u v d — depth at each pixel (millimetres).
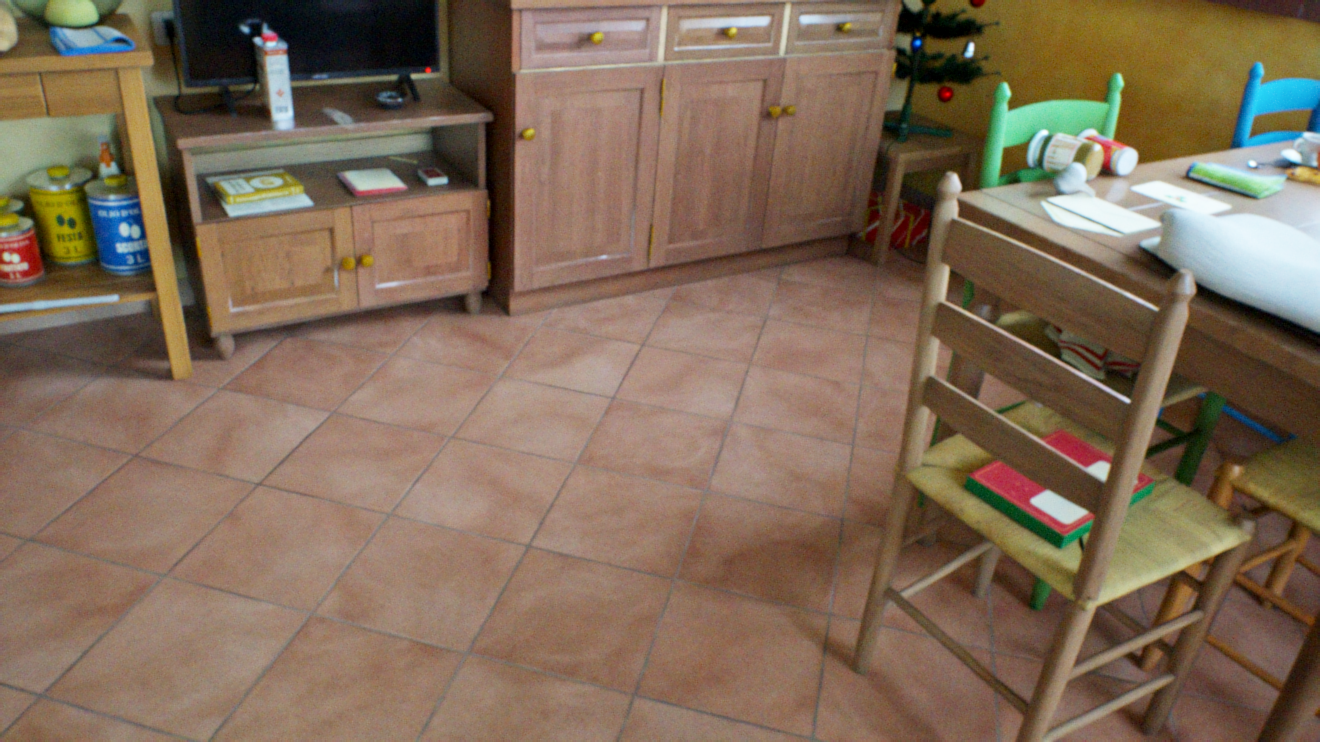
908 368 2782
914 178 3922
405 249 2627
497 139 2666
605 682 1704
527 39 2480
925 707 1707
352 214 2506
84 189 2371
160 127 2555
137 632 1719
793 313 3036
